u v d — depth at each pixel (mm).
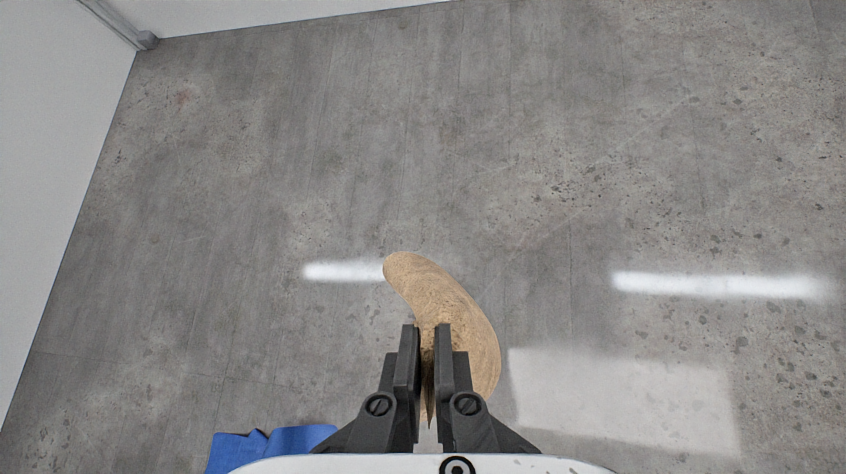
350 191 576
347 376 494
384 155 581
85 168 706
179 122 707
